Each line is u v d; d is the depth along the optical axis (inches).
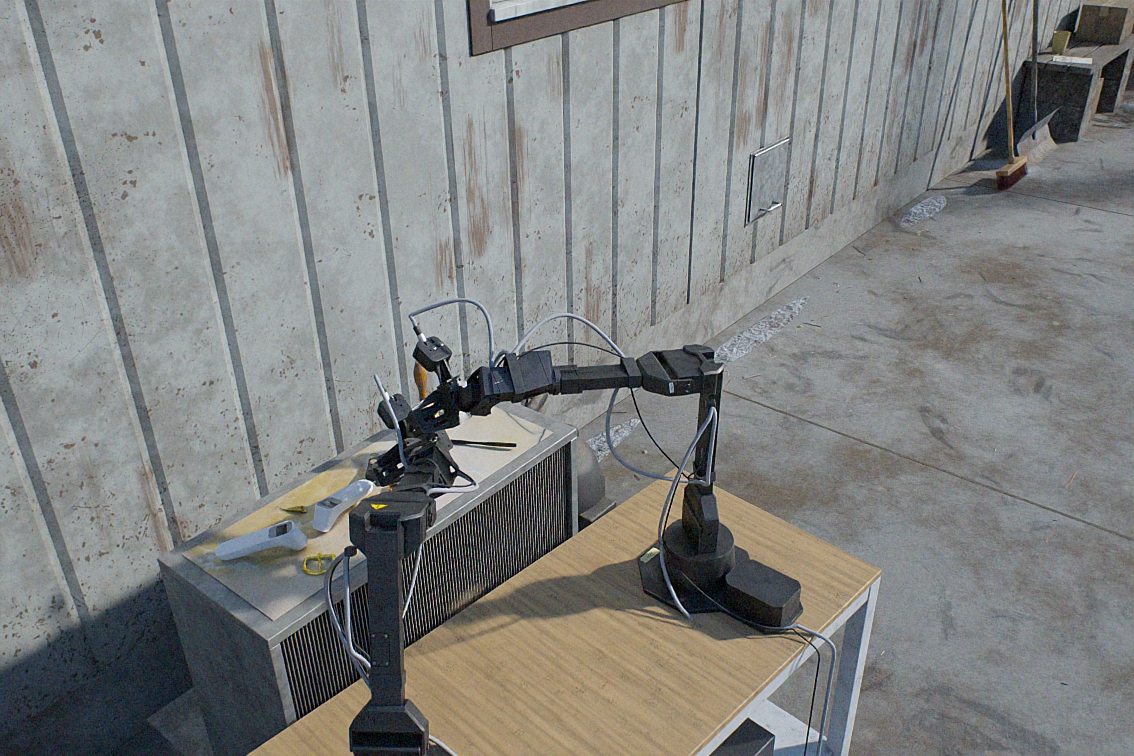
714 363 62.96
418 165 95.24
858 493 119.28
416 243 98.23
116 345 76.86
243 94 78.42
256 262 84.25
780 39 141.89
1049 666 95.16
